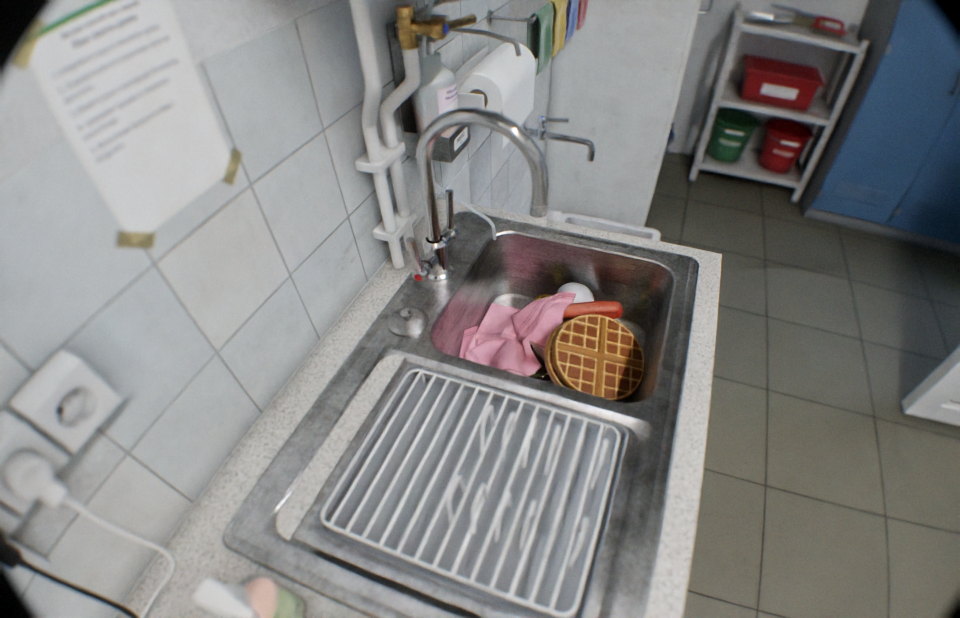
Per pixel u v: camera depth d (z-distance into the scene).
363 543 0.554
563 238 0.946
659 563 0.534
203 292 0.523
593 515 0.574
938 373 1.439
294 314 0.692
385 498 0.562
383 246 0.886
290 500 0.592
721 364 1.777
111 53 0.347
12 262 0.322
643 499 0.585
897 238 2.304
